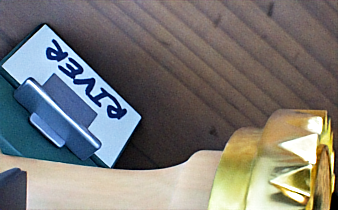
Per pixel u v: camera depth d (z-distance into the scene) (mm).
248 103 223
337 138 219
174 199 97
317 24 195
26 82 195
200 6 206
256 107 223
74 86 225
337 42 196
